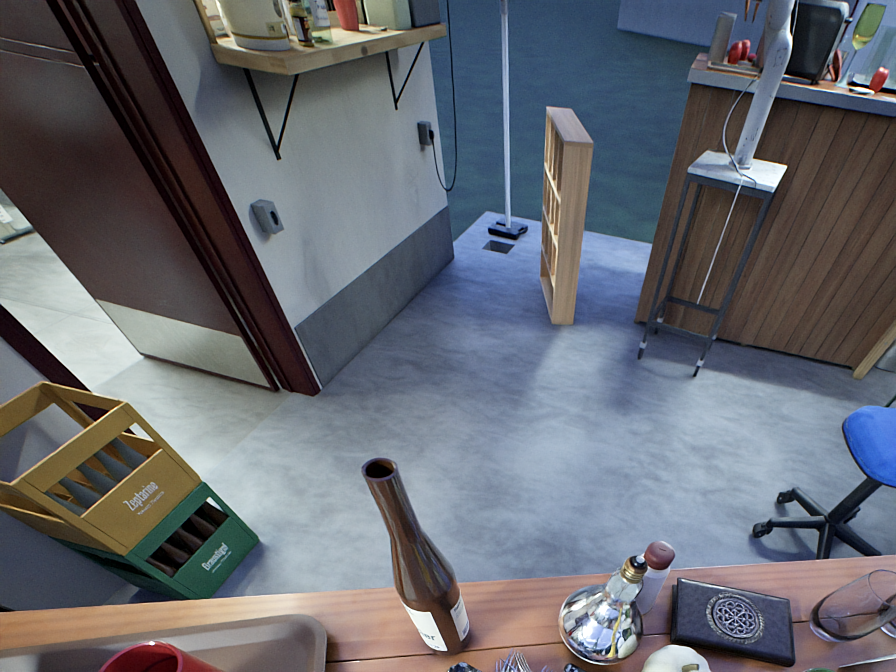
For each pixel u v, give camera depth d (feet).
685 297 7.605
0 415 3.052
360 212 6.179
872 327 7.241
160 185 4.184
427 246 8.033
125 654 1.102
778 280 7.028
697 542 5.328
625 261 9.780
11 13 3.316
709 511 5.639
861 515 5.826
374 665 1.461
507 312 8.080
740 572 1.807
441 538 5.047
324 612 1.554
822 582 1.812
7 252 7.829
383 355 6.992
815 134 5.574
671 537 5.339
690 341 8.030
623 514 5.488
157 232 4.568
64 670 1.362
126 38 3.347
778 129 5.623
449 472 5.652
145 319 5.744
